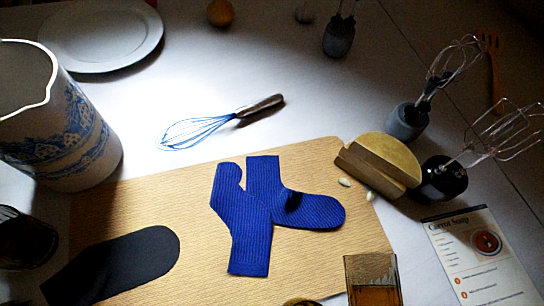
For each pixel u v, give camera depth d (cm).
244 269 48.2
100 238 48.9
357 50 77.5
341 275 49.5
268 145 61.0
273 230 52.1
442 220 56.1
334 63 74.4
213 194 52.7
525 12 89.1
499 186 61.1
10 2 190.1
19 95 46.9
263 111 65.1
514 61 80.9
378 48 78.6
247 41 75.5
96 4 74.7
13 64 43.0
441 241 54.0
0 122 34.1
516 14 91.7
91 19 73.3
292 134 62.8
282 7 83.5
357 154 53.5
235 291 46.9
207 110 63.9
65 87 39.7
